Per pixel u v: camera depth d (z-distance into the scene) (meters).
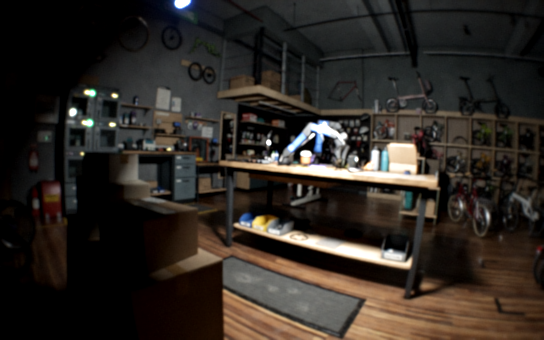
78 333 0.848
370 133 6.489
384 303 1.588
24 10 2.119
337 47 6.902
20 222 2.216
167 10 3.015
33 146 2.676
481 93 4.887
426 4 3.859
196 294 0.756
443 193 5.304
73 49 3.002
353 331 1.306
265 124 6.844
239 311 1.511
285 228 2.432
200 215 3.854
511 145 4.449
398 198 6.002
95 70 3.397
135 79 4.051
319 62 7.218
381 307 1.541
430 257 2.359
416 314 1.396
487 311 1.218
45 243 1.904
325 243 2.218
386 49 5.774
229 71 5.988
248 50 6.473
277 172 2.273
